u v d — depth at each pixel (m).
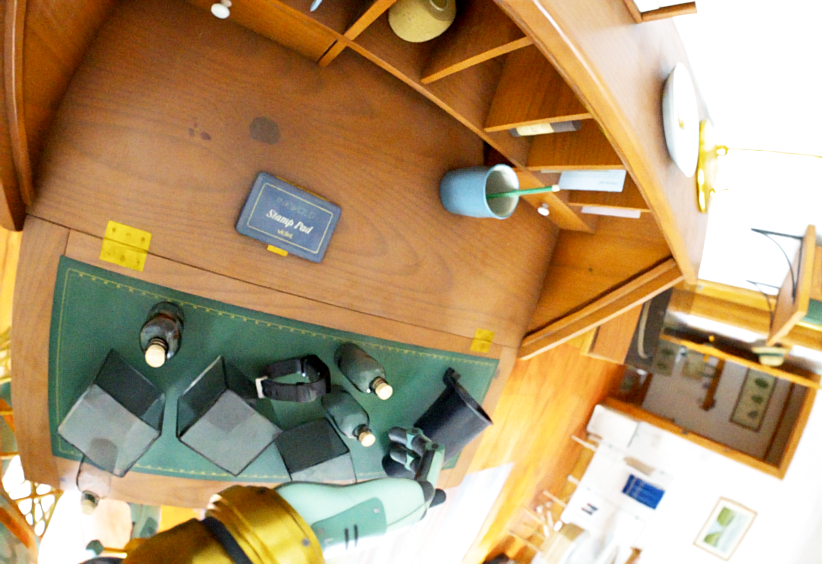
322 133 0.340
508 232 0.541
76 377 0.229
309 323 0.378
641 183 0.237
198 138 0.268
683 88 0.228
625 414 2.939
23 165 0.145
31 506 0.191
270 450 0.377
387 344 0.448
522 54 0.344
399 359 0.465
